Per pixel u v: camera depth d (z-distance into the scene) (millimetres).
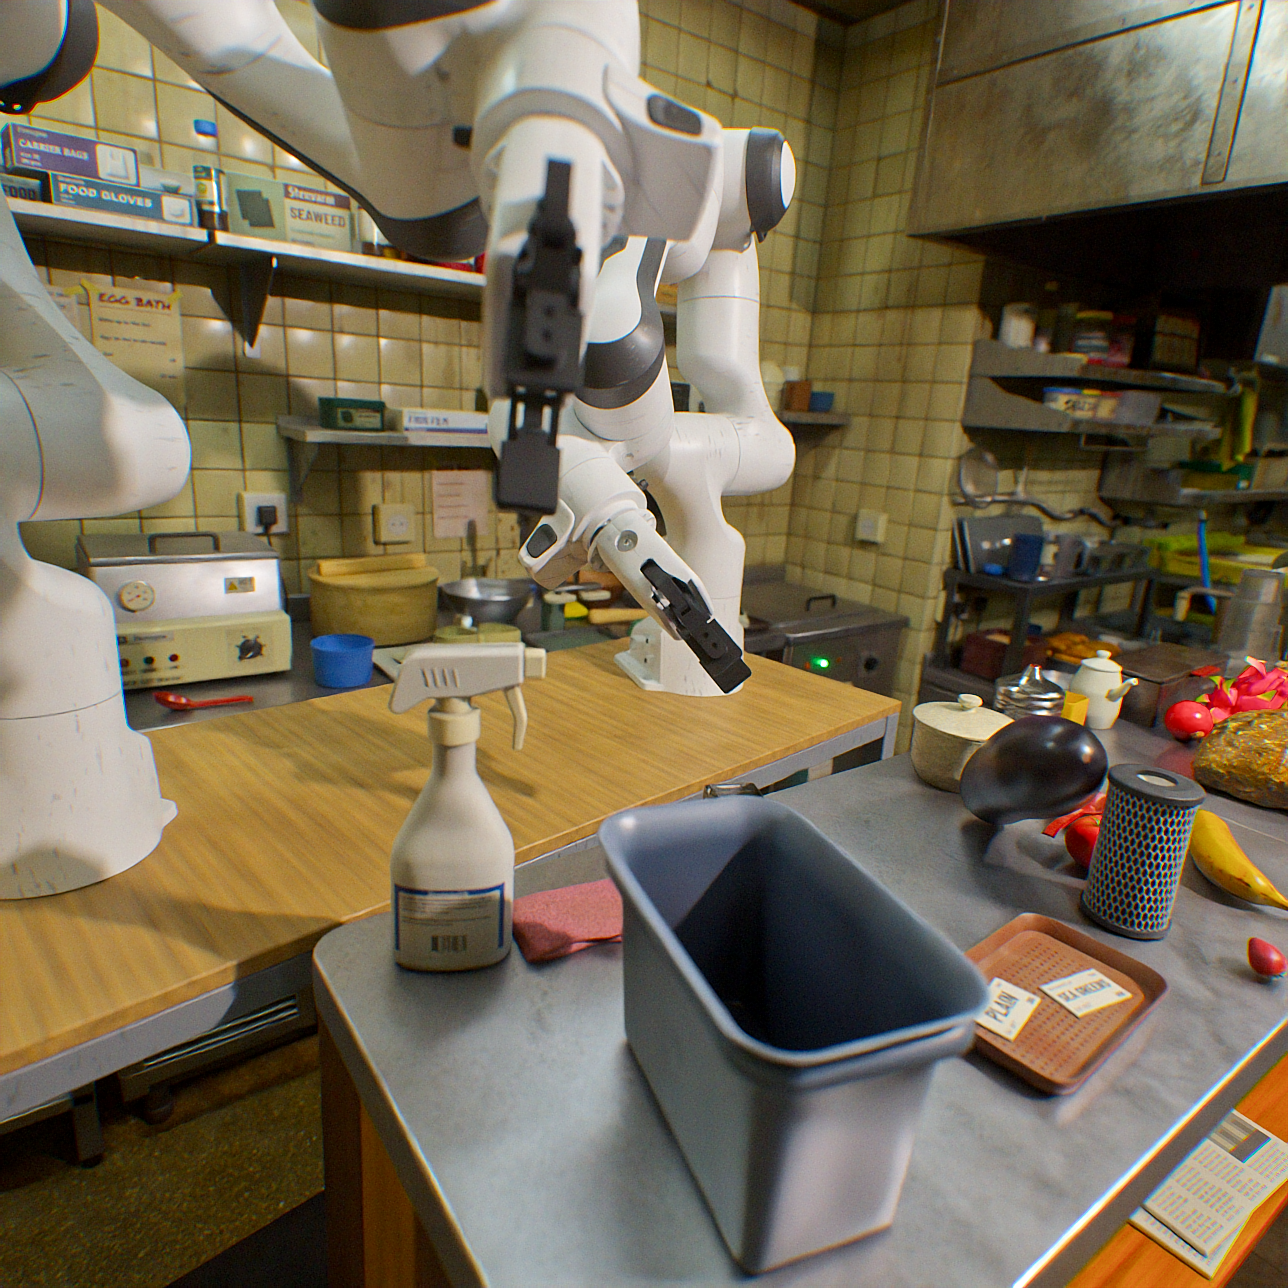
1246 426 2667
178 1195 1447
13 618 613
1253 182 1468
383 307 1914
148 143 1599
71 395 623
